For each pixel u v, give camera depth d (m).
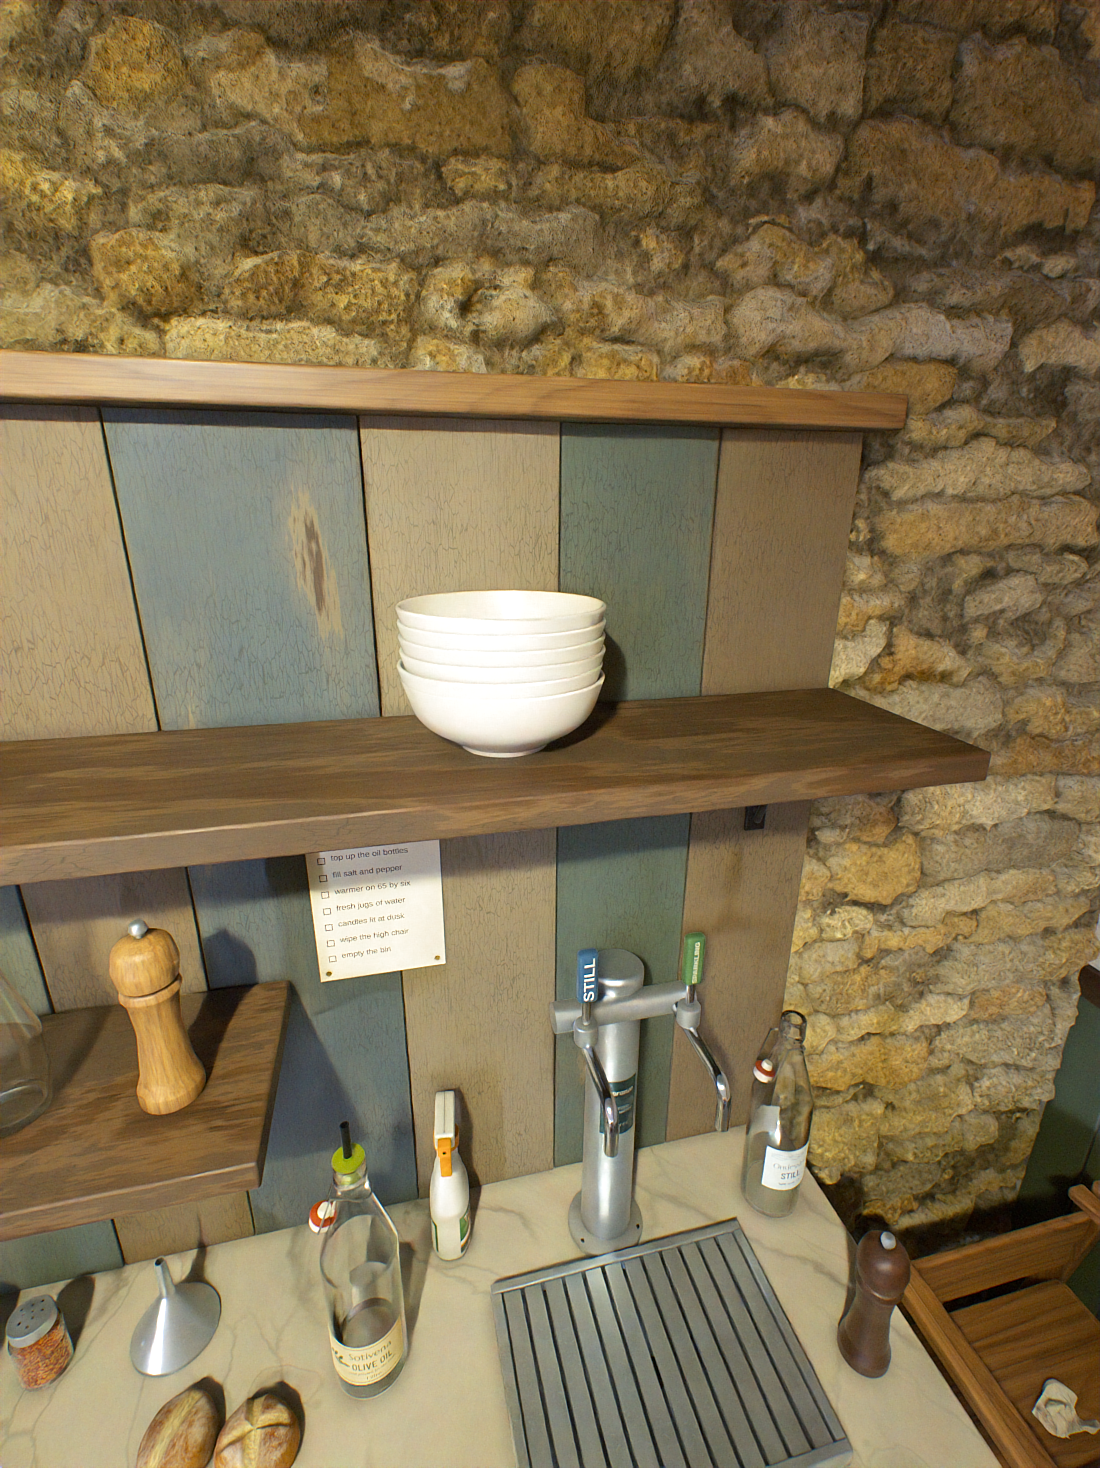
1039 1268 1.180
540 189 0.678
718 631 0.802
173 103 0.591
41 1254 0.844
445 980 0.861
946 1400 0.754
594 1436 0.707
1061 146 0.786
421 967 0.847
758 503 0.764
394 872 0.793
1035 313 0.841
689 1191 0.982
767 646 0.824
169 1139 0.601
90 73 0.576
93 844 0.464
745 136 0.709
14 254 0.615
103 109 0.587
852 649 0.934
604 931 0.900
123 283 0.608
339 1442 0.718
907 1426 0.732
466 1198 0.883
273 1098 0.666
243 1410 0.705
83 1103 0.637
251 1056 0.692
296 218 0.650
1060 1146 1.357
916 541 0.901
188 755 0.617
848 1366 0.783
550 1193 0.978
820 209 0.754
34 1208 0.543
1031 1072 1.347
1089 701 1.076
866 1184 1.351
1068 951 1.229
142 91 0.585
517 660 0.535
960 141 0.771
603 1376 0.756
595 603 0.634
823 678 0.858
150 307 0.629
